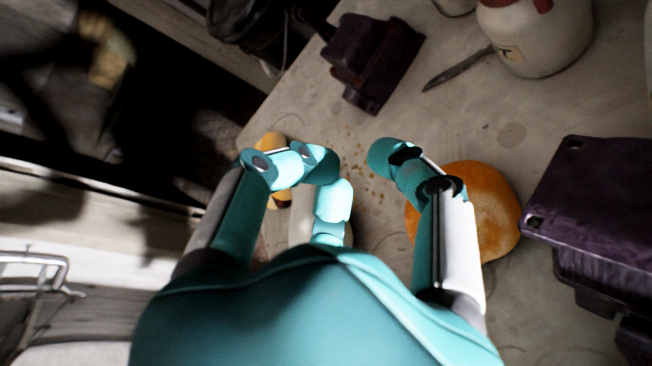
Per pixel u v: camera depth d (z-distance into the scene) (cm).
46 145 304.8
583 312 24.5
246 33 71.0
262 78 140.4
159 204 225.3
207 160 292.5
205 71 363.0
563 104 29.3
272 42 73.1
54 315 202.5
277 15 67.1
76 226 167.1
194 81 378.9
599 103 27.5
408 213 31.5
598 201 16.7
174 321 7.2
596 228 16.0
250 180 12.4
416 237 11.8
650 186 16.1
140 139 399.7
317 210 18.7
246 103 272.1
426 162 15.0
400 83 43.6
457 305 8.8
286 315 6.2
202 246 9.7
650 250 14.9
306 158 16.3
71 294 170.3
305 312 6.2
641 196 16.0
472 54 37.3
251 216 11.2
